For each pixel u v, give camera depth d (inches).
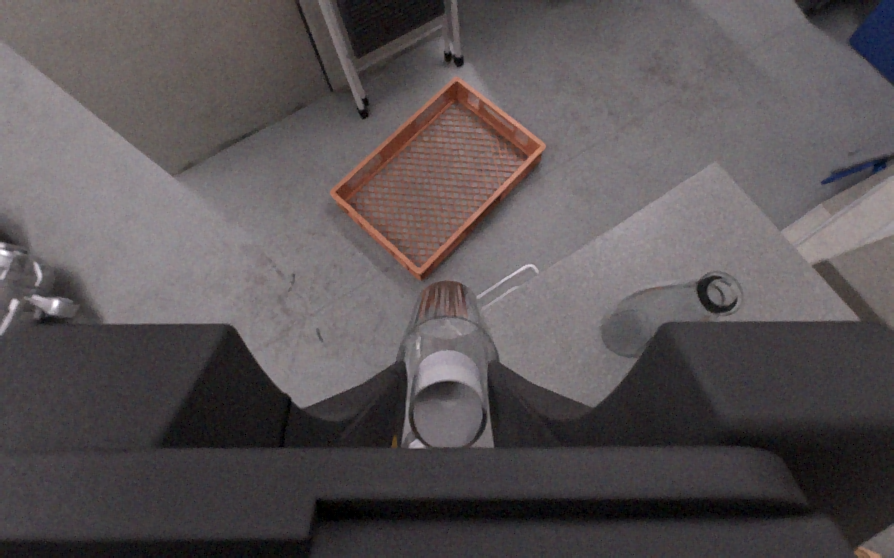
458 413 4.83
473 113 64.26
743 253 20.17
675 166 61.46
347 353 55.17
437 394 4.90
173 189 61.68
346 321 56.26
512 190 60.85
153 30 44.72
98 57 44.00
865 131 62.49
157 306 57.17
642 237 20.45
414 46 66.99
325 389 54.02
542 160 62.02
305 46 56.29
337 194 57.23
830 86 64.58
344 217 60.14
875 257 21.42
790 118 63.24
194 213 60.64
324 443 2.47
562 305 19.65
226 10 47.08
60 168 62.84
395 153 62.32
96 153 63.41
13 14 37.55
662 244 20.35
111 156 63.24
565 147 62.52
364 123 64.08
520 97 64.87
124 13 42.05
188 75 50.82
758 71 65.46
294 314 56.61
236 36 50.11
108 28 42.36
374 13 52.42
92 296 57.66
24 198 61.65
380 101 65.05
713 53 66.44
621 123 63.44
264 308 56.88
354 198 60.88
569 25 68.25
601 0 69.46
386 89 65.60
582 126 63.40
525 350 19.14
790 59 65.95
